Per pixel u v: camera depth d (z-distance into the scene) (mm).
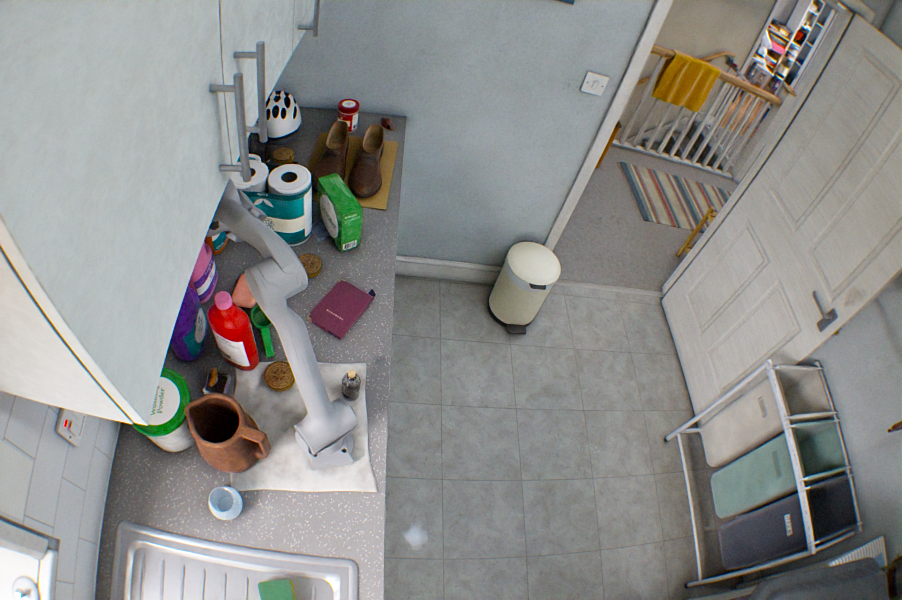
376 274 1257
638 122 4465
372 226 1352
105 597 651
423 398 2068
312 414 836
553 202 2070
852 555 985
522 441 2030
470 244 2288
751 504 1498
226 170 597
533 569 1699
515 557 1721
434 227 2192
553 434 2074
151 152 380
